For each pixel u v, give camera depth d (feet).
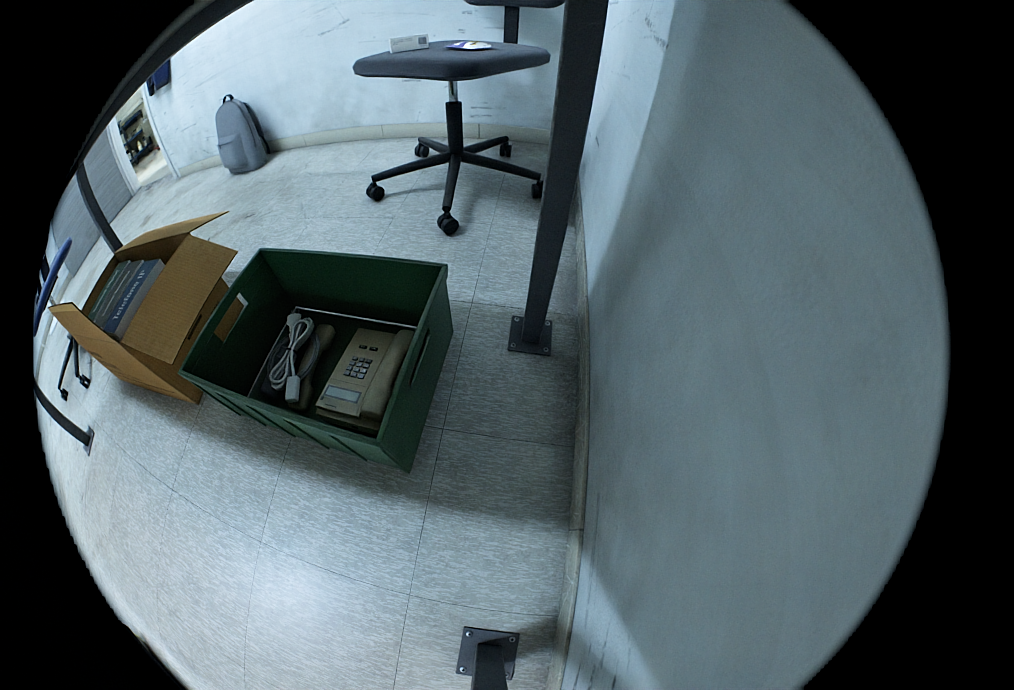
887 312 0.196
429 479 1.746
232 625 1.119
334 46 2.836
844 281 0.280
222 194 3.626
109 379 1.932
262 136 3.785
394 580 1.437
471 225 2.914
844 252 0.274
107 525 1.158
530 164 3.617
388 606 1.355
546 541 1.572
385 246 2.759
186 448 1.709
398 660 1.186
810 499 0.294
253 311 1.893
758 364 0.488
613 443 1.265
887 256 0.185
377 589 1.402
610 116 1.761
